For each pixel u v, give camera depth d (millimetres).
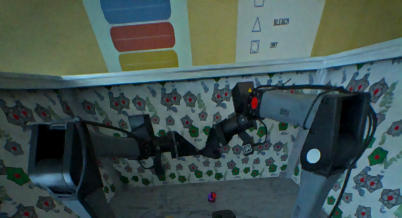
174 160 956
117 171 987
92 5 586
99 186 296
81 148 257
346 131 289
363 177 564
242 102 445
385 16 619
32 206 536
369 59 482
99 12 597
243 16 611
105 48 663
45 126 261
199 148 914
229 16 611
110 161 937
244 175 1054
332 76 663
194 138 874
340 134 271
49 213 591
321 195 325
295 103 300
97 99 732
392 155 472
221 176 1051
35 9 591
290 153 964
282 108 329
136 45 659
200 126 833
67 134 243
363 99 247
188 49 670
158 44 658
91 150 276
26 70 707
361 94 247
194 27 629
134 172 998
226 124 500
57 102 659
